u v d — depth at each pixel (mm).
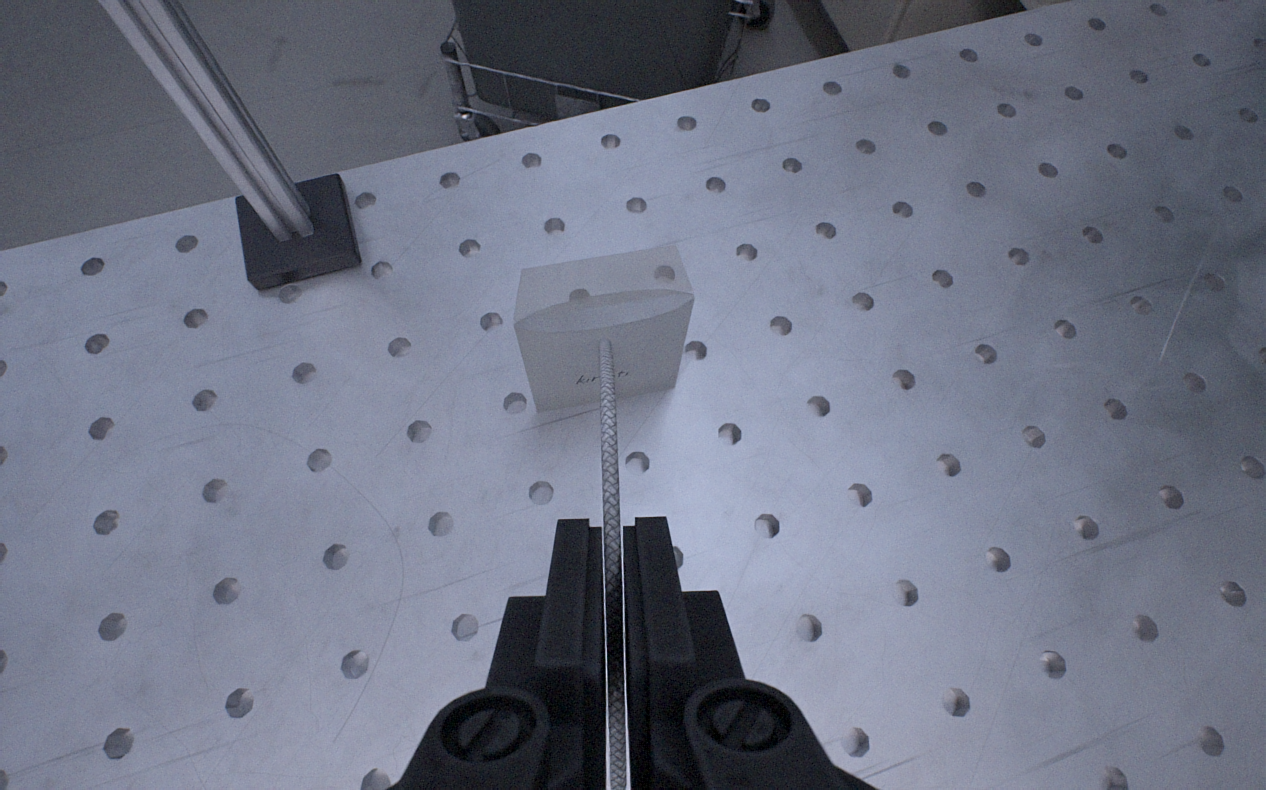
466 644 319
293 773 298
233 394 363
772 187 423
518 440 357
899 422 366
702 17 988
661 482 351
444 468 350
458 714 71
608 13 1019
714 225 411
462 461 352
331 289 388
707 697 72
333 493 344
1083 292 400
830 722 311
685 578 333
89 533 334
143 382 364
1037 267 406
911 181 427
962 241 411
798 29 1522
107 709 305
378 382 367
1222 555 344
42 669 310
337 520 339
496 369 372
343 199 397
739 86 453
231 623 320
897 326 388
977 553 341
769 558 338
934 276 410
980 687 318
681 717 75
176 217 403
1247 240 417
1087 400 374
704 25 1000
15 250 392
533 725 71
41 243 394
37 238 1270
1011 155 437
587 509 344
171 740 301
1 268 387
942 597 333
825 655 321
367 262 395
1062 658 324
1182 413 373
